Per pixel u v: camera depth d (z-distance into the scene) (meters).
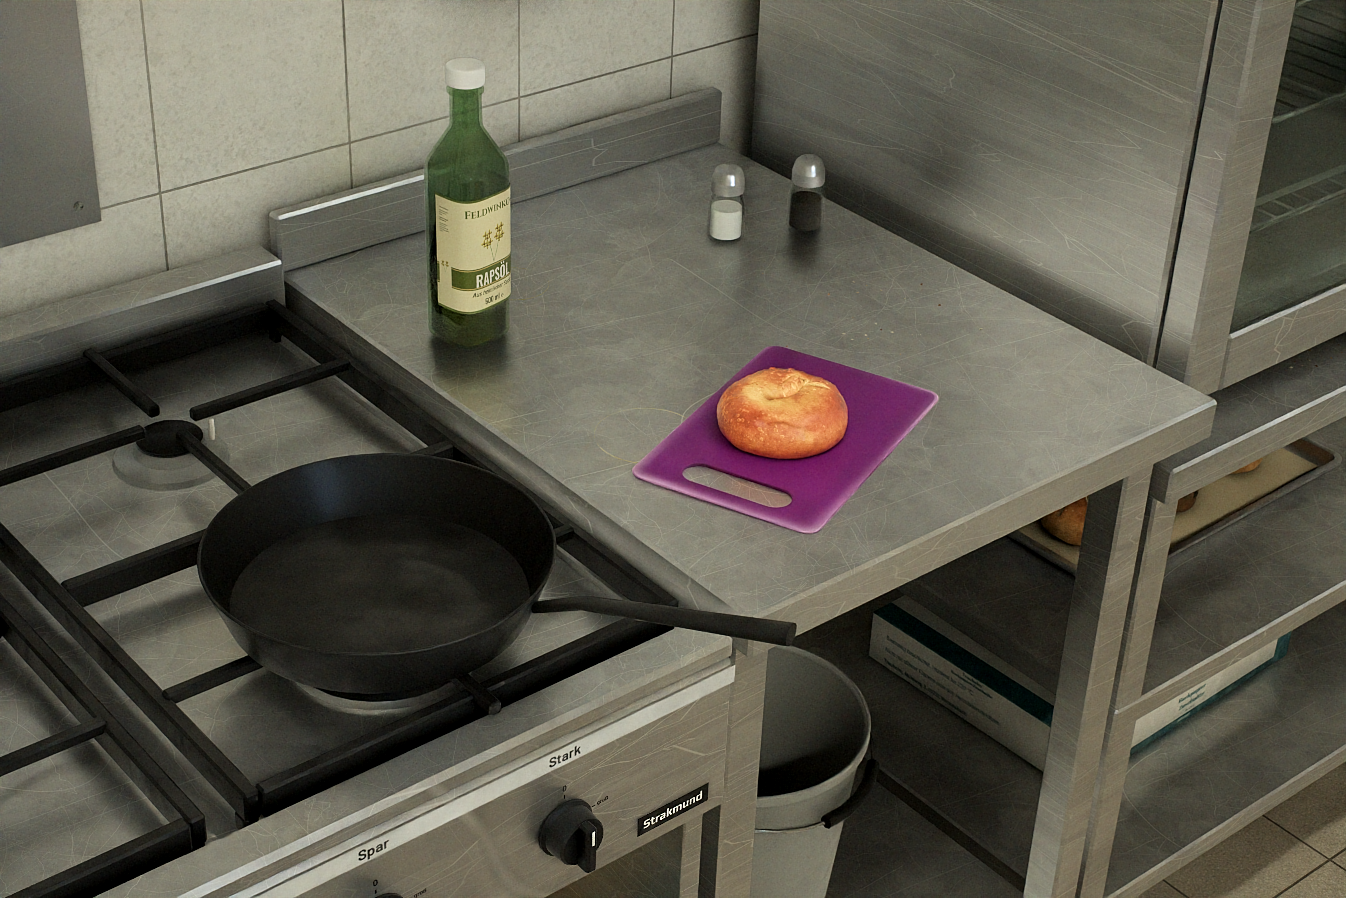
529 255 2.089
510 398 1.854
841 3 2.166
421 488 1.678
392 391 1.864
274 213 2.009
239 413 1.896
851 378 1.902
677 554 1.662
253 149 1.988
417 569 1.621
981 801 2.458
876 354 1.947
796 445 1.764
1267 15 1.791
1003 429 1.842
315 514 1.665
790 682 2.273
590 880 1.860
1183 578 2.364
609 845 1.609
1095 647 2.037
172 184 1.949
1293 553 2.415
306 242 2.036
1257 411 2.085
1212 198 1.877
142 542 1.721
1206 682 2.593
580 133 2.202
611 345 1.942
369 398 1.889
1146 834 2.421
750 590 1.625
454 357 1.912
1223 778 2.510
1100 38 1.917
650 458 1.775
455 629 1.559
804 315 2.005
